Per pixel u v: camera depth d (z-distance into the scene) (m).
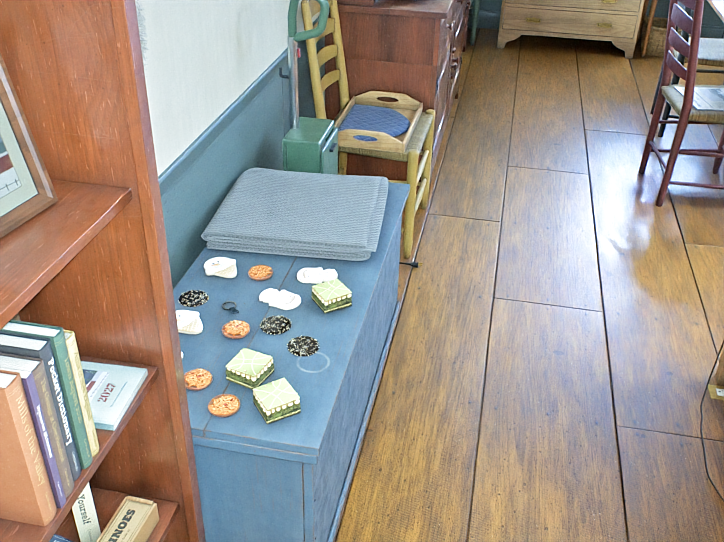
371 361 2.139
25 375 0.934
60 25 1.019
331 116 3.394
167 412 1.365
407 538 1.969
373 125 3.067
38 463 0.984
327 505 1.713
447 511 2.046
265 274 1.915
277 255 2.007
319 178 2.287
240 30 2.230
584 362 2.590
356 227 2.046
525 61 5.417
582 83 5.041
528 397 2.434
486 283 2.988
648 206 3.571
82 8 1.001
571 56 5.543
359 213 2.112
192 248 2.075
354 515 2.027
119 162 1.113
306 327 1.746
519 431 2.305
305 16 2.740
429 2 3.189
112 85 1.050
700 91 3.552
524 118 4.484
